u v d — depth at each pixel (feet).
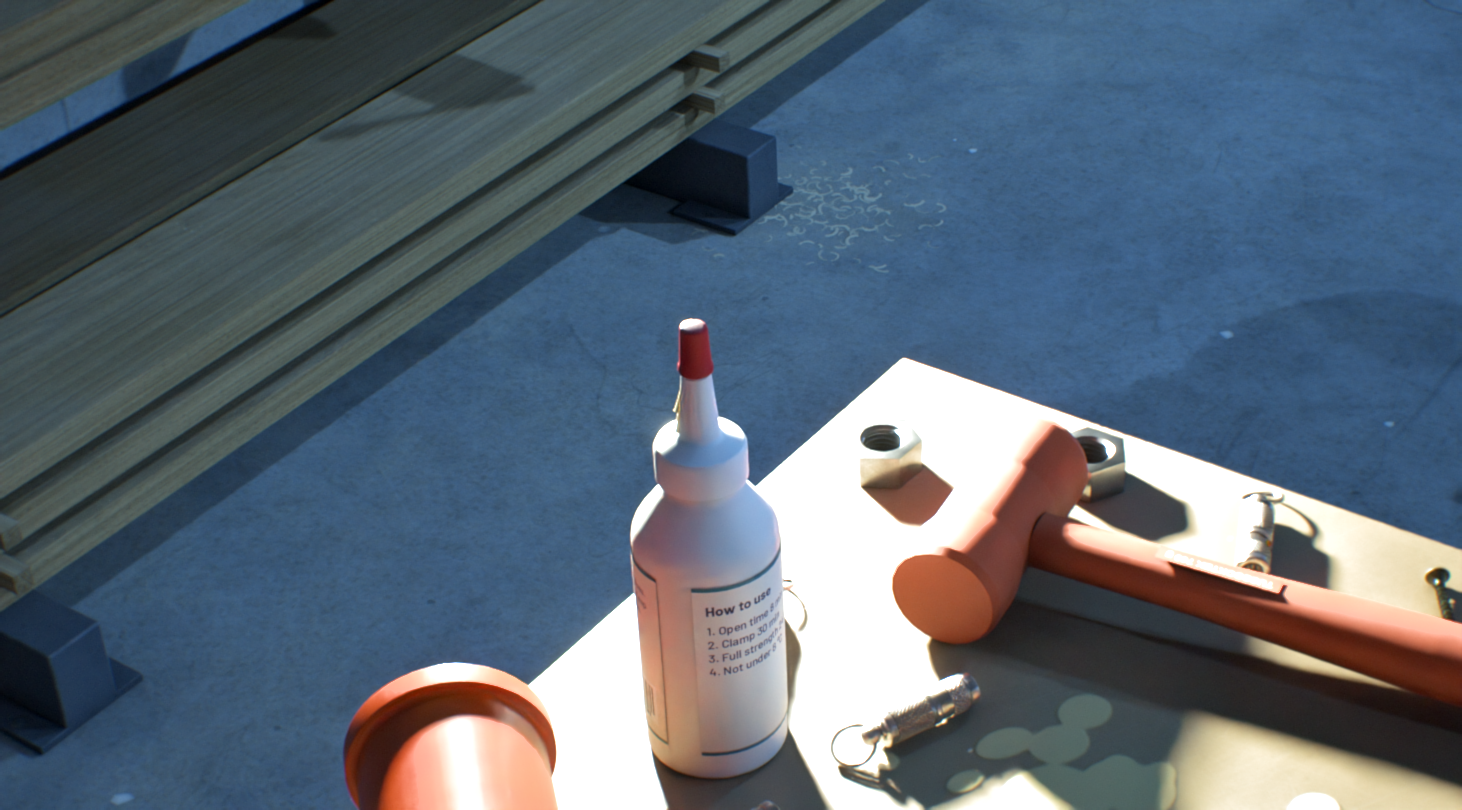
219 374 7.530
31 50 6.640
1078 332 8.572
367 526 7.803
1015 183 9.464
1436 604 3.190
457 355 8.613
